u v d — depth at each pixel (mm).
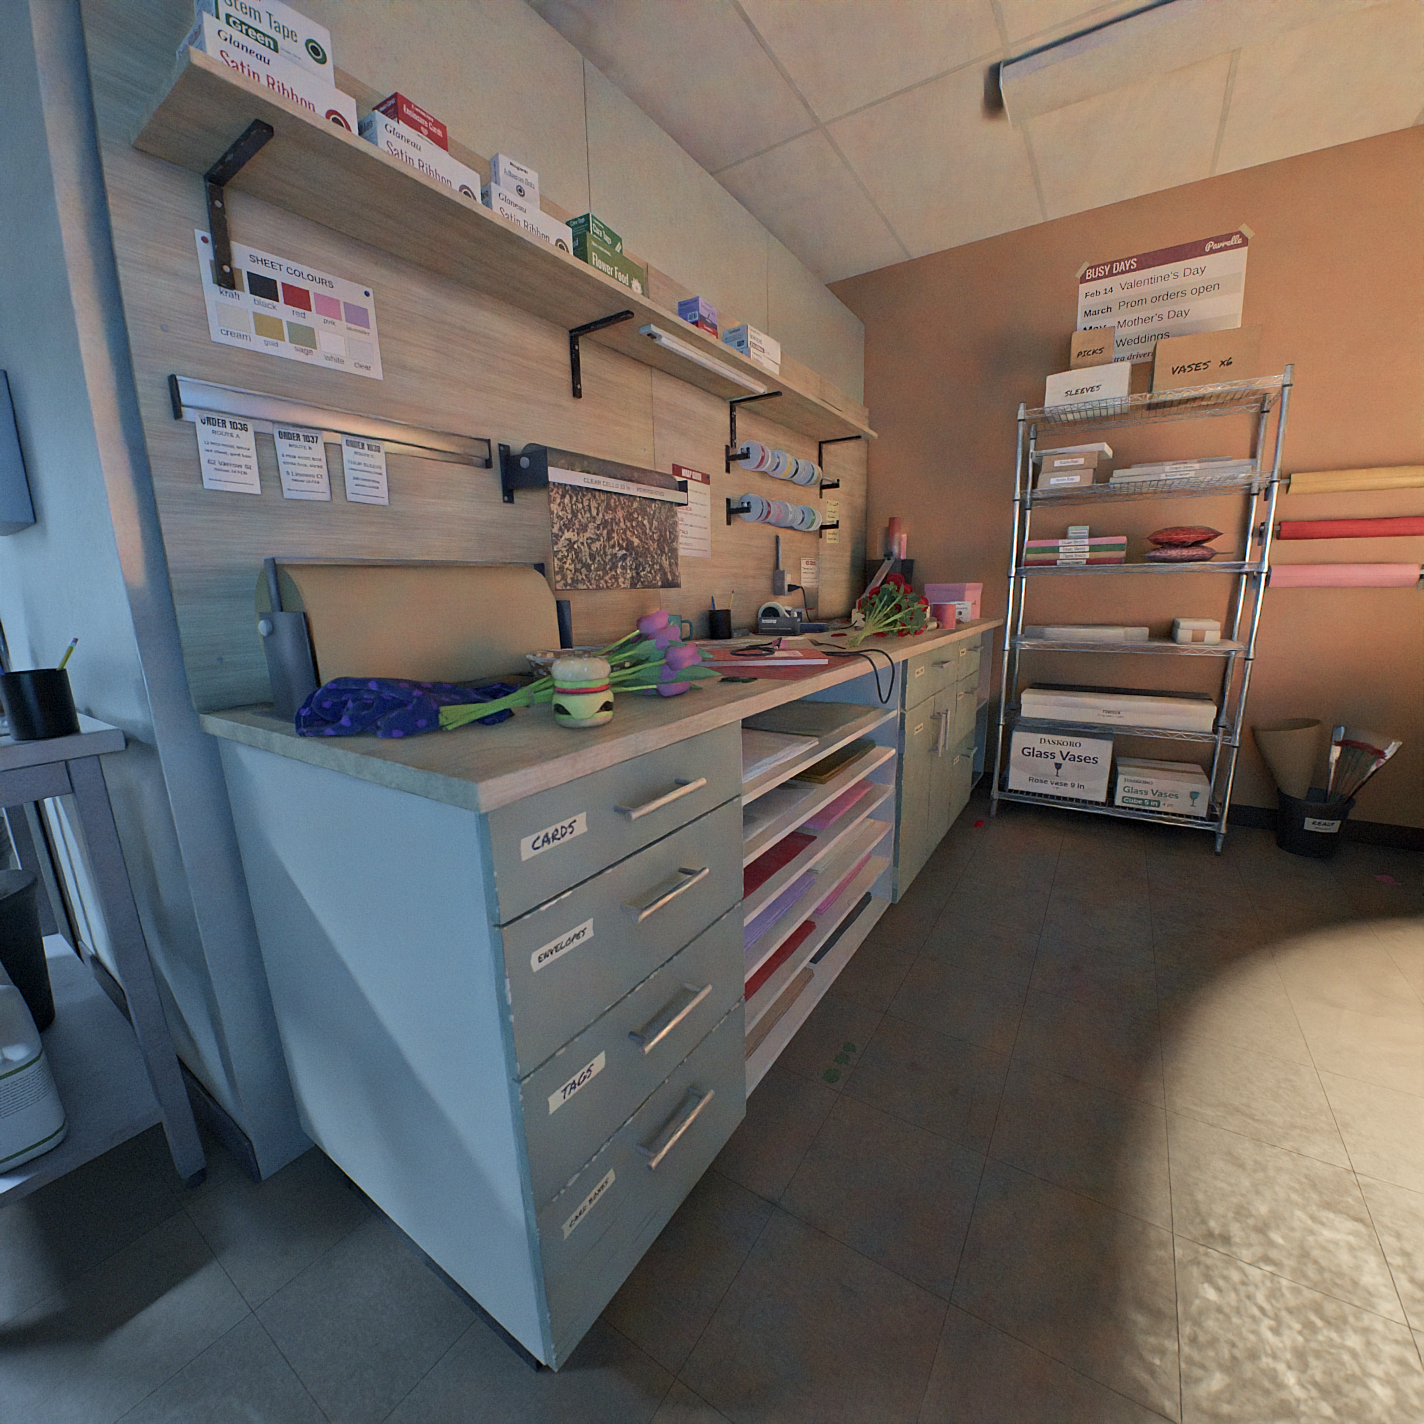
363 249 1098
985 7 1636
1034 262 2734
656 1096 909
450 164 1056
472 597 1052
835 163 2295
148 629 932
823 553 2931
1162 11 1598
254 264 961
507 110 1345
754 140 2165
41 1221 1050
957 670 2377
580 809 717
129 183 825
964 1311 911
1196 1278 937
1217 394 2295
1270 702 2577
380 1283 965
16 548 1302
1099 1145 1184
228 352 949
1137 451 2667
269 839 944
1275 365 2363
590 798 730
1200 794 2464
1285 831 2433
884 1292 943
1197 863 2368
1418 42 1683
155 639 940
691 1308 928
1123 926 1951
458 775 596
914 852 2085
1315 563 2414
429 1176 861
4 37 810
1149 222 2485
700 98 1964
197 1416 788
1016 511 2592
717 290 2079
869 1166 1161
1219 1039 1447
